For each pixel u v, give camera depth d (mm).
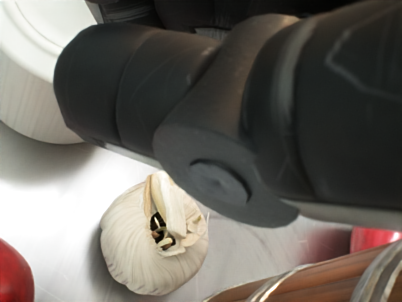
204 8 72
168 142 51
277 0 62
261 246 274
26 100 198
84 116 61
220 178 50
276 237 283
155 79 53
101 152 248
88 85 59
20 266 154
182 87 51
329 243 304
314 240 298
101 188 238
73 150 240
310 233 299
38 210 216
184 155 52
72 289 207
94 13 89
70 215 223
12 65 181
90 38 61
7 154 221
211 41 55
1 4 177
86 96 59
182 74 52
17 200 213
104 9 84
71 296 206
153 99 53
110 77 56
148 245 194
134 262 193
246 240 270
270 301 167
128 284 202
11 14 175
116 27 62
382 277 123
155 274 194
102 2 82
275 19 53
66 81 61
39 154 229
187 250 202
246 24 55
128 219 198
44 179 225
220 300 214
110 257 200
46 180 225
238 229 271
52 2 180
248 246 269
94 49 59
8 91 199
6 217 207
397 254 131
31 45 176
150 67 54
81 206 228
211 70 51
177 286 203
